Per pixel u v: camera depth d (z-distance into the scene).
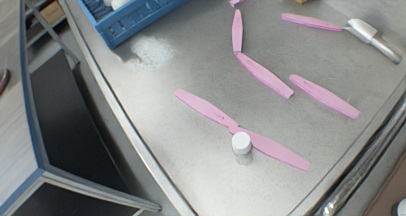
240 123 0.474
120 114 0.471
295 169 0.424
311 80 0.518
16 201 0.432
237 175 0.423
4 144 0.467
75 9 0.751
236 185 0.414
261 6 0.657
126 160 1.385
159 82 0.534
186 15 0.654
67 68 1.512
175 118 0.486
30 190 0.459
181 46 0.589
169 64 0.560
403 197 0.471
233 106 0.493
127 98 0.517
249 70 0.536
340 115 0.473
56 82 1.452
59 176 0.520
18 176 0.422
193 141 0.459
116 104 0.484
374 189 0.490
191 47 0.585
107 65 0.576
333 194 0.363
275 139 0.454
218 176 0.423
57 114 1.310
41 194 1.049
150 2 0.596
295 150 0.441
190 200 0.404
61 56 1.591
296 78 0.508
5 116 0.513
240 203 0.399
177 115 0.489
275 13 0.638
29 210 0.999
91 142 1.202
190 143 0.457
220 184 0.416
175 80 0.535
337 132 0.455
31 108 0.587
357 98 0.491
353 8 0.594
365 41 0.550
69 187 0.574
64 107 1.334
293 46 0.571
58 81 1.455
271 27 0.608
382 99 0.488
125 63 0.573
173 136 0.466
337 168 0.398
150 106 0.503
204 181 0.420
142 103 0.508
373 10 0.547
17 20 0.798
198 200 0.403
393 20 0.518
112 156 1.401
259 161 0.434
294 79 0.507
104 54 0.598
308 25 0.604
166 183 0.398
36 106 1.358
